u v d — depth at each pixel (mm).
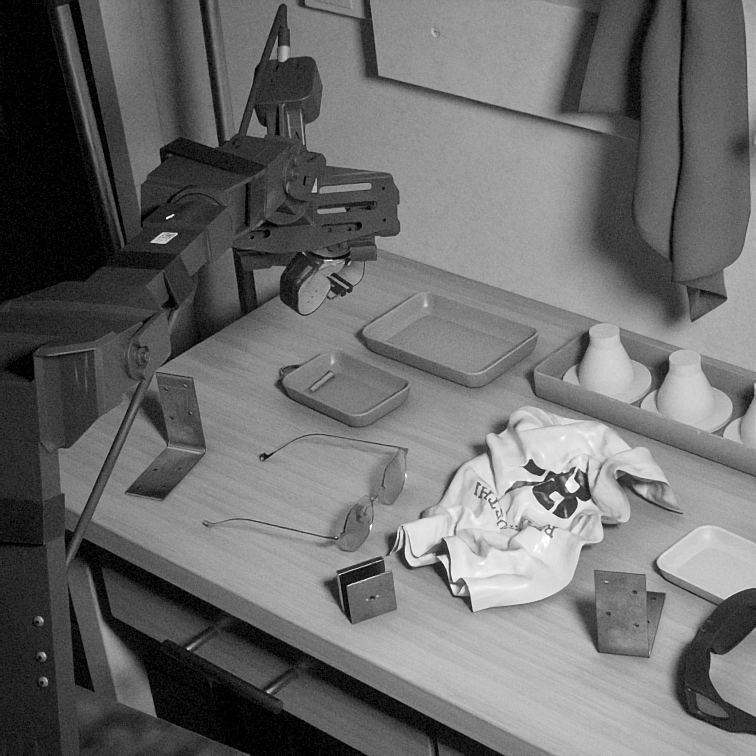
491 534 1530
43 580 1037
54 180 4297
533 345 1788
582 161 1757
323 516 1611
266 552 1576
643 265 1766
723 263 1484
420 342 1830
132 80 2123
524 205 1836
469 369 1779
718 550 1508
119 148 2157
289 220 1387
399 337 1842
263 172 1273
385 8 1774
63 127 4407
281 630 1514
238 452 1708
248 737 2619
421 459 1668
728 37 1418
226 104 1905
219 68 1884
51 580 1038
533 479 1589
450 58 1746
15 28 4277
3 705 1068
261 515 1622
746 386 1679
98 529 1644
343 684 1532
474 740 1441
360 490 1638
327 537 1537
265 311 1922
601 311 1831
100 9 2060
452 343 1822
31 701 1061
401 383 1751
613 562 1515
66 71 1929
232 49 2025
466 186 1878
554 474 1584
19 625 1050
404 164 1925
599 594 1390
